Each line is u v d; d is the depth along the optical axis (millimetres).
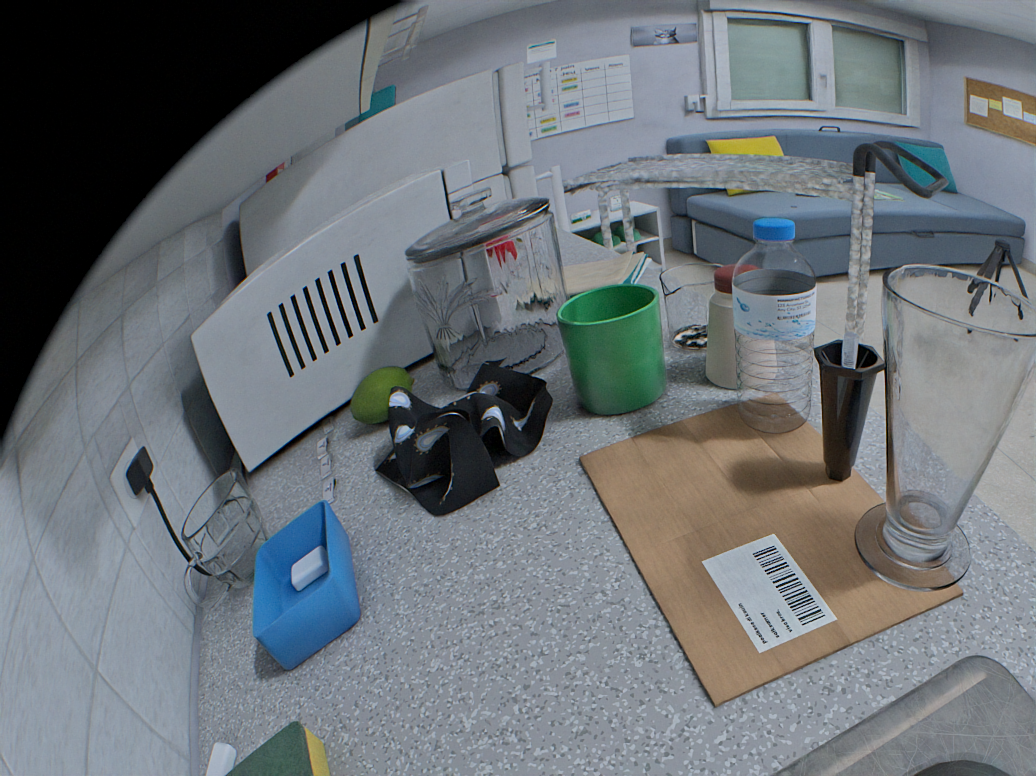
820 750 322
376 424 501
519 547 399
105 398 129
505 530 408
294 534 379
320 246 316
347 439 496
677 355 508
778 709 338
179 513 377
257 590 343
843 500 405
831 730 331
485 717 340
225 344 320
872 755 321
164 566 337
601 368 418
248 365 373
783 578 374
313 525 387
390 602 384
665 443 438
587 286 571
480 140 567
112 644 225
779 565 379
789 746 328
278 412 456
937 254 2450
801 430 442
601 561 389
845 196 1012
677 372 493
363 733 338
